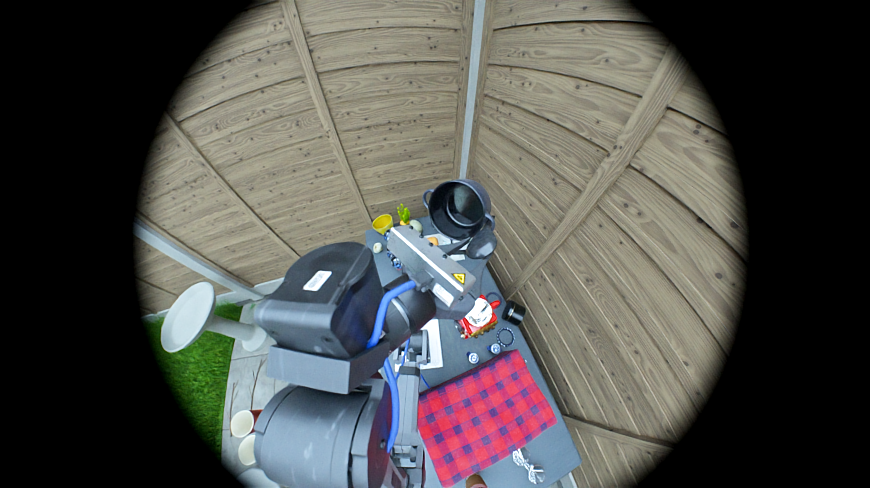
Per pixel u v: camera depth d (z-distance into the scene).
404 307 0.150
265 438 0.054
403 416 0.272
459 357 0.514
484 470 0.324
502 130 0.545
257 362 0.853
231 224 0.658
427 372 0.485
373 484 0.057
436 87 0.569
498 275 0.881
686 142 0.149
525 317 0.714
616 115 0.229
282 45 0.318
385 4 0.330
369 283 0.100
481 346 0.534
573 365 0.466
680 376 0.186
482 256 0.248
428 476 0.316
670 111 0.153
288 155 0.569
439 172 0.894
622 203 0.271
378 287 0.113
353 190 0.790
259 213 0.689
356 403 0.080
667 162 0.181
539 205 0.495
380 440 0.076
